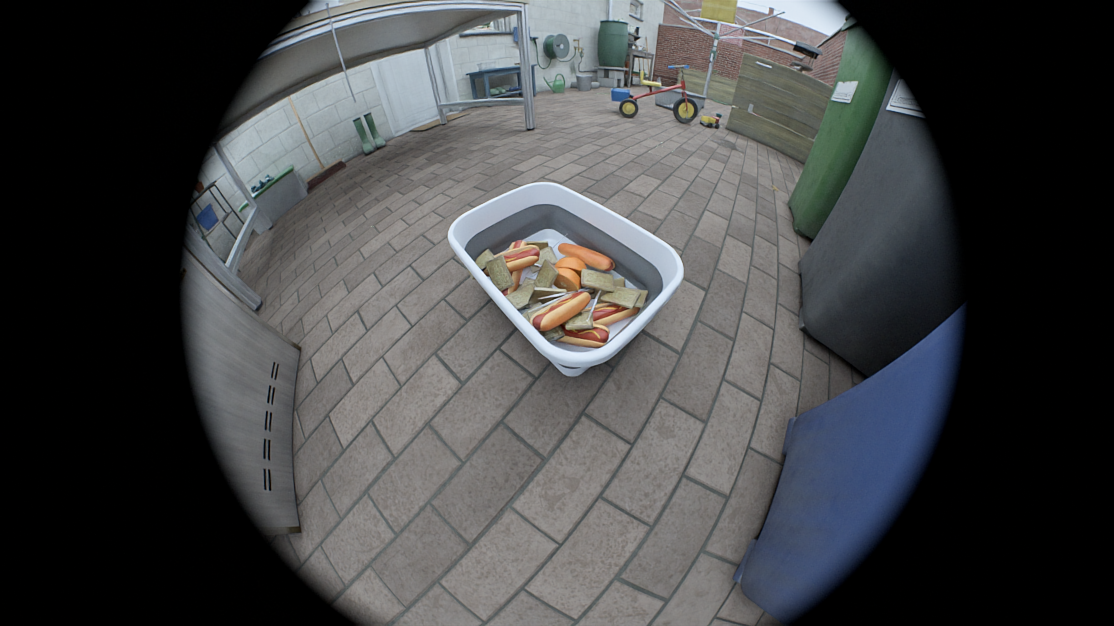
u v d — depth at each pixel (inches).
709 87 165.97
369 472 11.16
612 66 126.24
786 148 61.99
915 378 3.96
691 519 10.32
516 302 18.44
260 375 9.93
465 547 9.20
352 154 61.63
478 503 11.15
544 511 11.12
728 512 10.17
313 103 38.37
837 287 13.63
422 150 52.14
